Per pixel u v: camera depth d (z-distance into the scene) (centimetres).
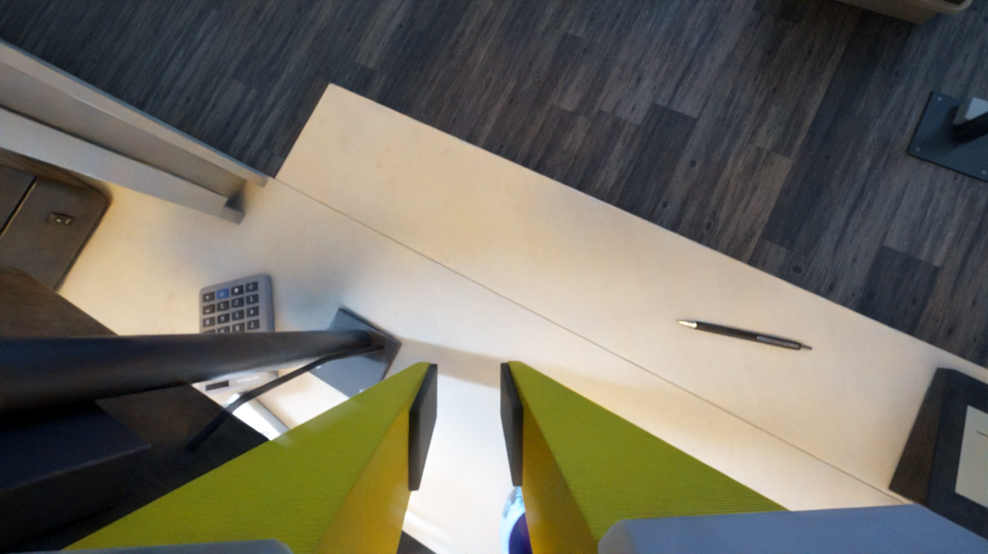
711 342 40.7
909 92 129.3
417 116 152.8
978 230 120.0
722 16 142.4
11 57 26.9
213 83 169.0
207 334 24.6
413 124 49.6
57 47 184.9
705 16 143.3
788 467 37.9
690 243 42.6
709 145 135.5
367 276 47.1
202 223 51.5
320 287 47.7
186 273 50.6
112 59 179.0
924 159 124.9
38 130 30.0
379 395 6.4
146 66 175.6
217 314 47.4
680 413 40.0
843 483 37.1
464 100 151.2
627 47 145.5
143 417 24.0
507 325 43.9
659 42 144.1
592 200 44.8
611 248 43.7
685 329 41.2
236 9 173.9
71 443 16.2
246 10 173.0
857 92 131.6
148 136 39.0
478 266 45.4
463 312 44.8
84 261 53.0
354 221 48.5
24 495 14.0
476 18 156.3
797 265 125.4
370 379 44.2
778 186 130.1
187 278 50.4
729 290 41.3
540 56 149.8
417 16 160.3
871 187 126.2
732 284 41.3
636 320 42.1
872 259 122.7
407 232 47.3
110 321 51.0
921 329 117.8
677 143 137.1
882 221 124.1
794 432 38.4
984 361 114.3
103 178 35.1
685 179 134.7
